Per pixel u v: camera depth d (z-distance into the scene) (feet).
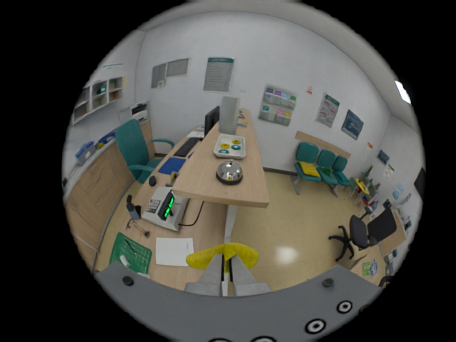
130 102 3.474
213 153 1.463
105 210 2.126
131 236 1.128
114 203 2.826
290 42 2.366
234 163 1.089
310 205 5.832
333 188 7.298
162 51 2.204
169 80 3.625
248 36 2.365
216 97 4.618
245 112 4.334
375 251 2.674
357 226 2.957
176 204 1.687
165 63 2.817
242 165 1.369
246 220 4.626
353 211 5.824
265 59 3.275
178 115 5.054
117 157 2.992
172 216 1.502
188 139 3.997
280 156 6.837
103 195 2.115
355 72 2.284
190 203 2.072
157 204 1.651
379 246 2.825
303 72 3.474
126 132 2.290
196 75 3.731
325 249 3.688
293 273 2.919
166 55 2.495
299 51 2.660
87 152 1.138
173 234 1.508
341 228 4.638
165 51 2.276
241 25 1.822
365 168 7.167
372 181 6.258
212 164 1.283
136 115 3.610
